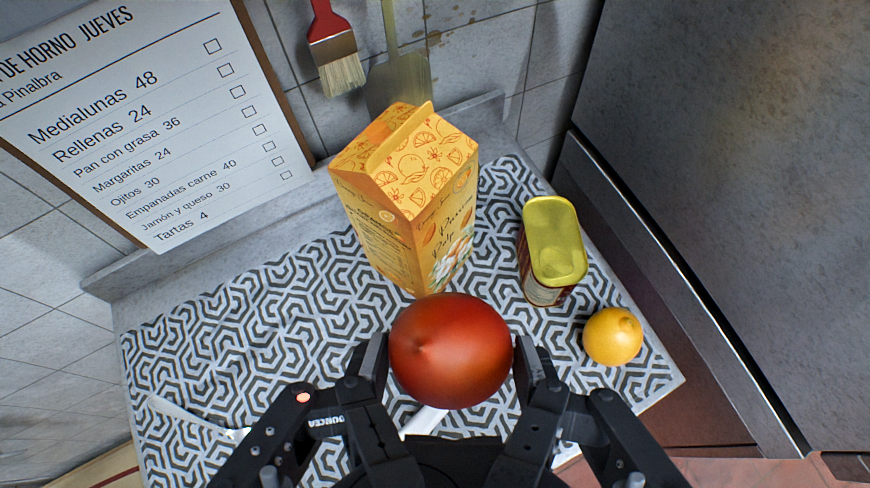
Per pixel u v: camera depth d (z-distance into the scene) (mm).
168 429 425
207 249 517
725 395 532
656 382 436
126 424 898
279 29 352
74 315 505
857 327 305
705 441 623
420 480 99
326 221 540
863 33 219
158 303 496
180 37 269
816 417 382
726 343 494
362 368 160
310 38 321
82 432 814
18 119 245
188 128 338
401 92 435
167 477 402
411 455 108
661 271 574
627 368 445
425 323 170
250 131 378
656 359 448
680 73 389
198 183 395
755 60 303
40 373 564
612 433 126
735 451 551
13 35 203
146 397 441
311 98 438
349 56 356
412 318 174
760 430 481
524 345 180
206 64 299
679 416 678
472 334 168
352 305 487
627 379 440
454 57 486
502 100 560
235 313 487
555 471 1162
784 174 326
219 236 510
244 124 368
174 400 440
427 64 419
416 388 168
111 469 893
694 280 530
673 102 417
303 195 529
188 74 297
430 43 452
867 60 224
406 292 493
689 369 598
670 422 717
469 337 167
